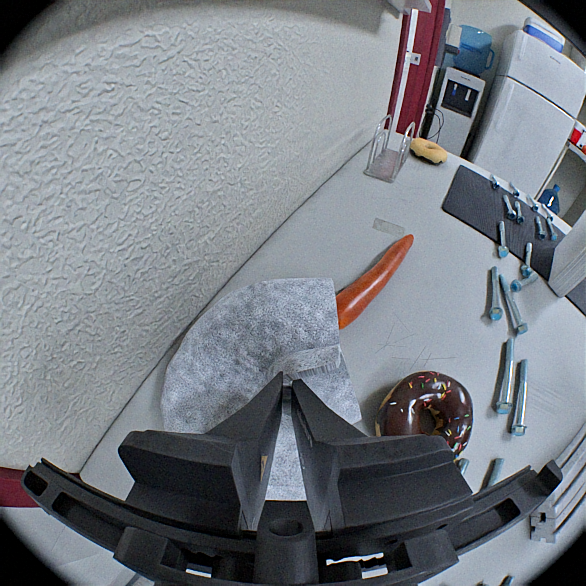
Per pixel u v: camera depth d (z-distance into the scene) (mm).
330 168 365
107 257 120
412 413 149
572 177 1074
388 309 235
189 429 152
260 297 181
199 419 158
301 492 139
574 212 1178
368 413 179
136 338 169
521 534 78
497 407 163
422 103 1077
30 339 81
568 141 704
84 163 81
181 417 156
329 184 359
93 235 105
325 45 182
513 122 893
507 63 673
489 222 320
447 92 1235
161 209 143
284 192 279
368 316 230
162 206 143
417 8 186
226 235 222
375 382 194
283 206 294
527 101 726
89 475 125
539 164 945
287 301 174
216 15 83
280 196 275
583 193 1034
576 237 211
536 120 767
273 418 84
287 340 167
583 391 152
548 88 556
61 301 98
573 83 388
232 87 135
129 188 114
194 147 140
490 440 151
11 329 67
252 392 181
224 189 189
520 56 522
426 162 433
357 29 203
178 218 161
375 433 169
